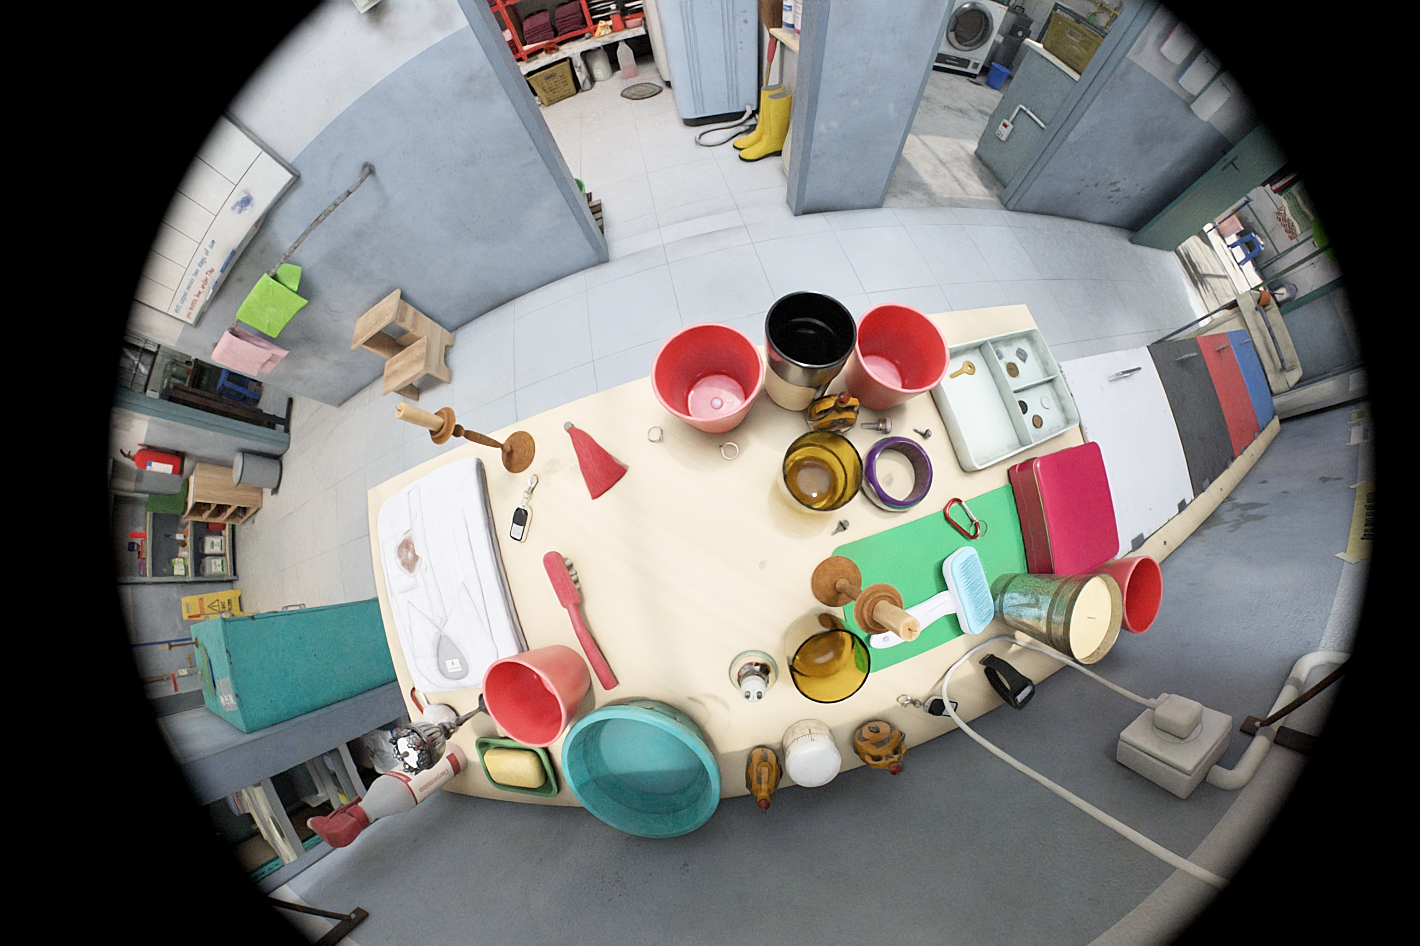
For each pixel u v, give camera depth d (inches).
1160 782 4.12
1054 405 15.27
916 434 15.44
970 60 59.55
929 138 58.50
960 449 14.61
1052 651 13.46
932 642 13.86
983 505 14.68
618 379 50.01
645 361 50.27
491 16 11.94
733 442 15.66
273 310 21.79
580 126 63.04
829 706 13.76
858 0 16.59
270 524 49.97
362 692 30.82
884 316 13.08
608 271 53.33
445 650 13.57
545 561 13.62
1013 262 51.88
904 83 27.80
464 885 6.38
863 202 52.23
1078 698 10.57
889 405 14.22
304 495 50.40
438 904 4.91
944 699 12.17
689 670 14.24
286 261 19.78
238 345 20.37
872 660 13.88
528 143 27.51
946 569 13.35
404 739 8.30
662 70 58.55
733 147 57.38
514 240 41.36
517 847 9.51
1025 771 6.33
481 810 11.90
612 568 15.01
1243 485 15.11
